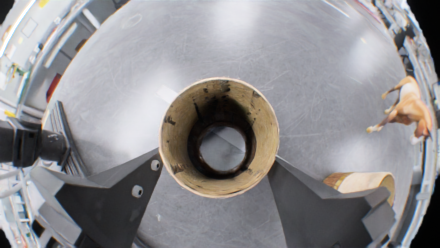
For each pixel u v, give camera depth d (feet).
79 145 0.680
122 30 0.914
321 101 0.576
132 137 0.641
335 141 0.520
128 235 0.168
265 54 0.672
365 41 0.642
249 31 0.727
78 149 0.674
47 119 0.836
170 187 0.564
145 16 0.918
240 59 0.678
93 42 0.973
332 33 0.682
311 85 0.602
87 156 0.652
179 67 0.707
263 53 0.675
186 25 0.799
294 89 0.607
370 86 0.546
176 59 0.724
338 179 0.386
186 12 0.848
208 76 0.671
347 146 0.502
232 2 0.834
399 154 0.373
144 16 0.921
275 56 0.663
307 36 0.685
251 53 0.681
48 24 2.077
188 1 0.900
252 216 0.497
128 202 0.180
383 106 0.495
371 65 0.579
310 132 0.550
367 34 0.665
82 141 0.683
